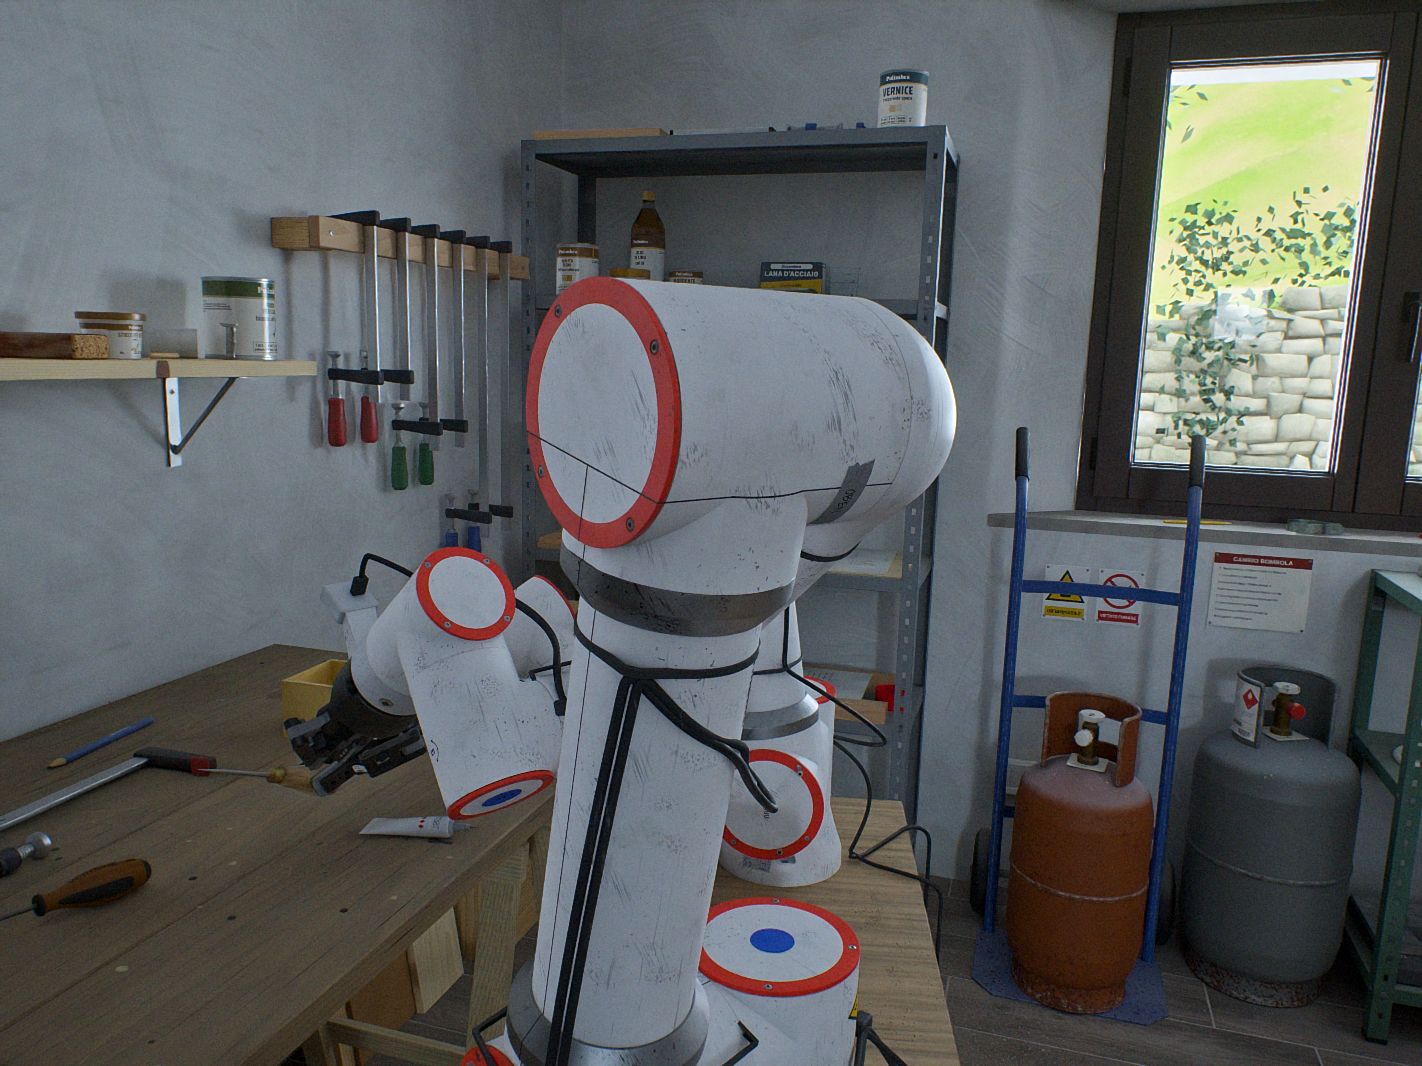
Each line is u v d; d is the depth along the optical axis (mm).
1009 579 2551
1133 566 2460
